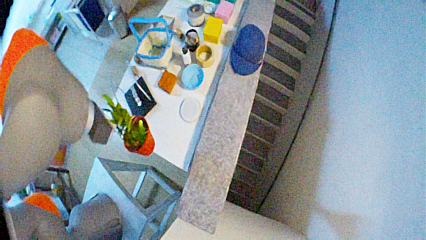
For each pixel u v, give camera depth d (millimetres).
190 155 616
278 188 1915
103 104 1377
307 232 999
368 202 495
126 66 1493
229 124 593
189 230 450
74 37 1598
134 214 510
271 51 2295
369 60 683
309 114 1646
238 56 642
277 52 2303
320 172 1130
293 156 1783
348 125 892
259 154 2831
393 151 381
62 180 925
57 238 145
